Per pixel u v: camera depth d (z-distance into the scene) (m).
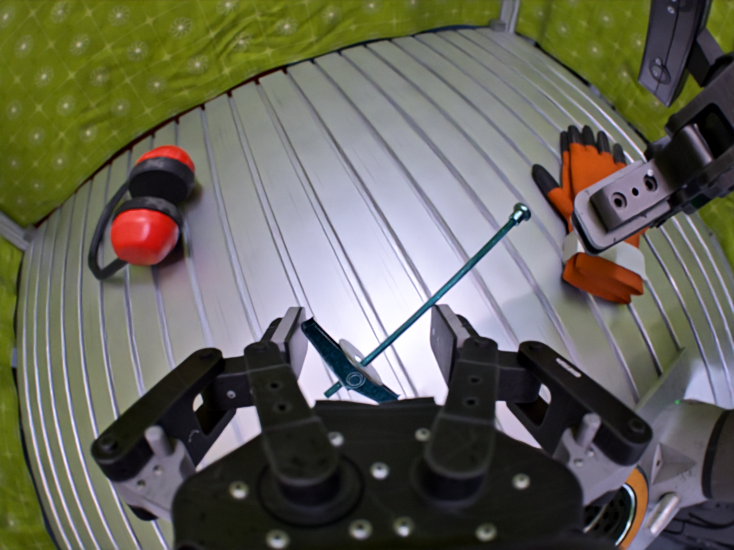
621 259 0.239
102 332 0.295
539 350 0.092
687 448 0.136
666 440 0.165
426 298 0.297
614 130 0.364
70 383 0.270
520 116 0.372
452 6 0.453
